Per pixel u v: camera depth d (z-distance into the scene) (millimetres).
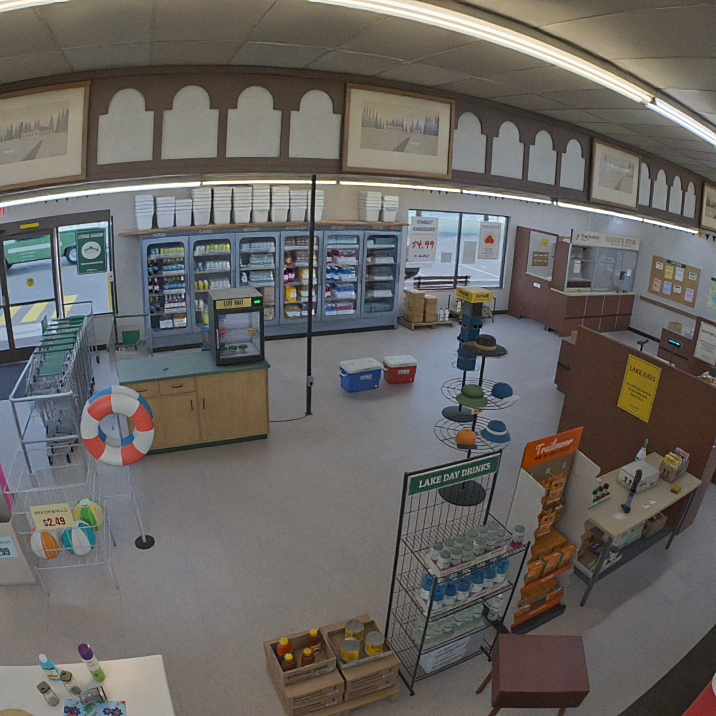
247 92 3339
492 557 2360
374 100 3725
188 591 3238
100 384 6502
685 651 2582
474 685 2599
